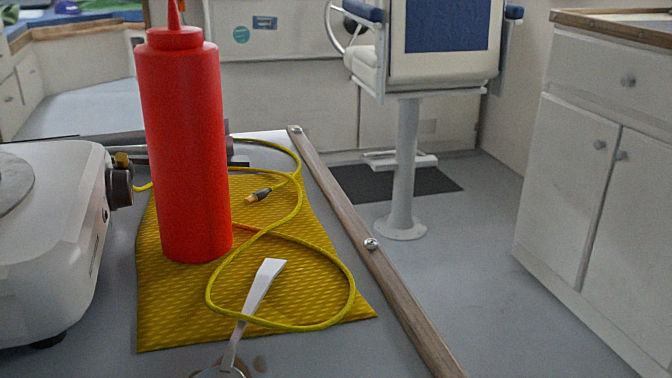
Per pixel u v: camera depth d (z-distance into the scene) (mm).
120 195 424
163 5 2820
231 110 2680
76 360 314
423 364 317
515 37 2790
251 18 2445
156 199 392
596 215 1638
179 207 383
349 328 344
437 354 314
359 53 1931
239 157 586
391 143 3017
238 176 554
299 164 578
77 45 4159
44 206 351
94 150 445
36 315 295
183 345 326
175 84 345
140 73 350
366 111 2891
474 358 1604
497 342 1670
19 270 288
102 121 3533
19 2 4240
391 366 314
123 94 4130
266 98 2705
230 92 2641
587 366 1583
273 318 350
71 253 310
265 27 2479
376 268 396
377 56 1732
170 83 345
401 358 321
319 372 309
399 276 387
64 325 309
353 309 360
